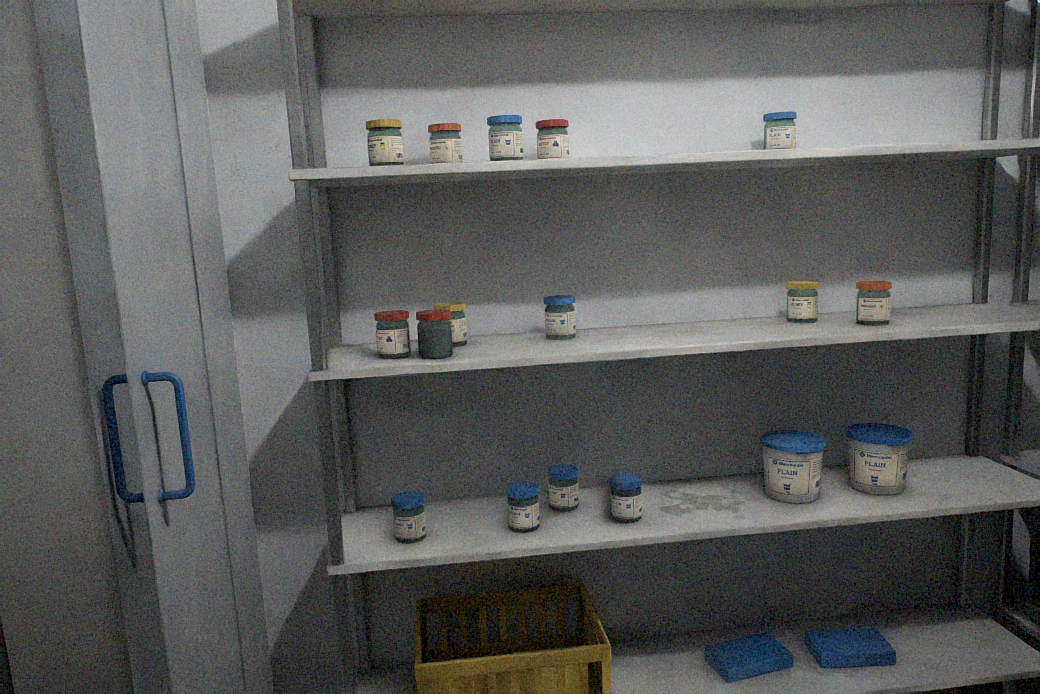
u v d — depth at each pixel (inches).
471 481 68.76
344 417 65.02
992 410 73.67
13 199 35.19
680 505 64.31
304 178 51.41
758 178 67.25
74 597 38.55
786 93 66.30
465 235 65.11
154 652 42.72
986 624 71.99
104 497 37.90
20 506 37.50
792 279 69.15
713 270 68.15
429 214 64.47
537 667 59.57
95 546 38.25
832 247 69.09
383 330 56.49
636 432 69.82
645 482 70.15
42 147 34.97
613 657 69.67
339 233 63.88
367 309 65.18
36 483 37.41
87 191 38.18
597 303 67.42
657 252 67.29
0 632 38.48
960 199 69.75
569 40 63.47
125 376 37.48
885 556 74.94
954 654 67.54
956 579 76.30
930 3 65.26
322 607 69.09
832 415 71.81
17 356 36.34
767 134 62.35
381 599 69.61
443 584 70.07
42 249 35.69
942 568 75.91
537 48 63.28
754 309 69.20
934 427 73.25
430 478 68.27
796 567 74.00
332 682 70.39
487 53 62.89
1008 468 69.10
